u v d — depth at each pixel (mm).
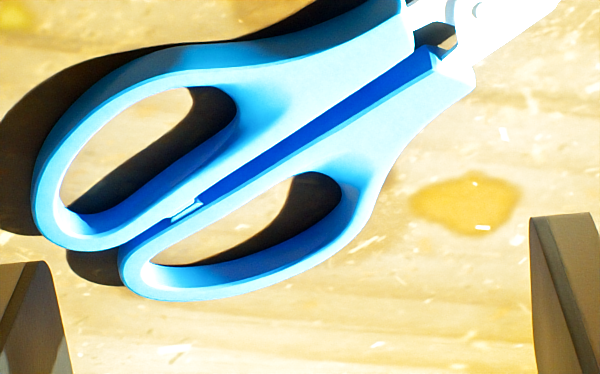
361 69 204
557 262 142
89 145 218
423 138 227
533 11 202
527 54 216
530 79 220
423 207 240
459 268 254
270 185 221
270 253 240
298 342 266
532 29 212
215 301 252
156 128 217
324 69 203
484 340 273
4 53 202
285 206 235
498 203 242
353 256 248
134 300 249
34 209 219
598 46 216
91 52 203
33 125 213
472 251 251
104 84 205
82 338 256
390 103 210
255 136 212
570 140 232
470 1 199
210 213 224
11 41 200
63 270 240
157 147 221
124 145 219
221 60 201
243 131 212
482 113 224
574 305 134
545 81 221
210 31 204
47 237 224
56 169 212
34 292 153
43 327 155
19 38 200
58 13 197
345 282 253
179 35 203
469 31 204
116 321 253
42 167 212
